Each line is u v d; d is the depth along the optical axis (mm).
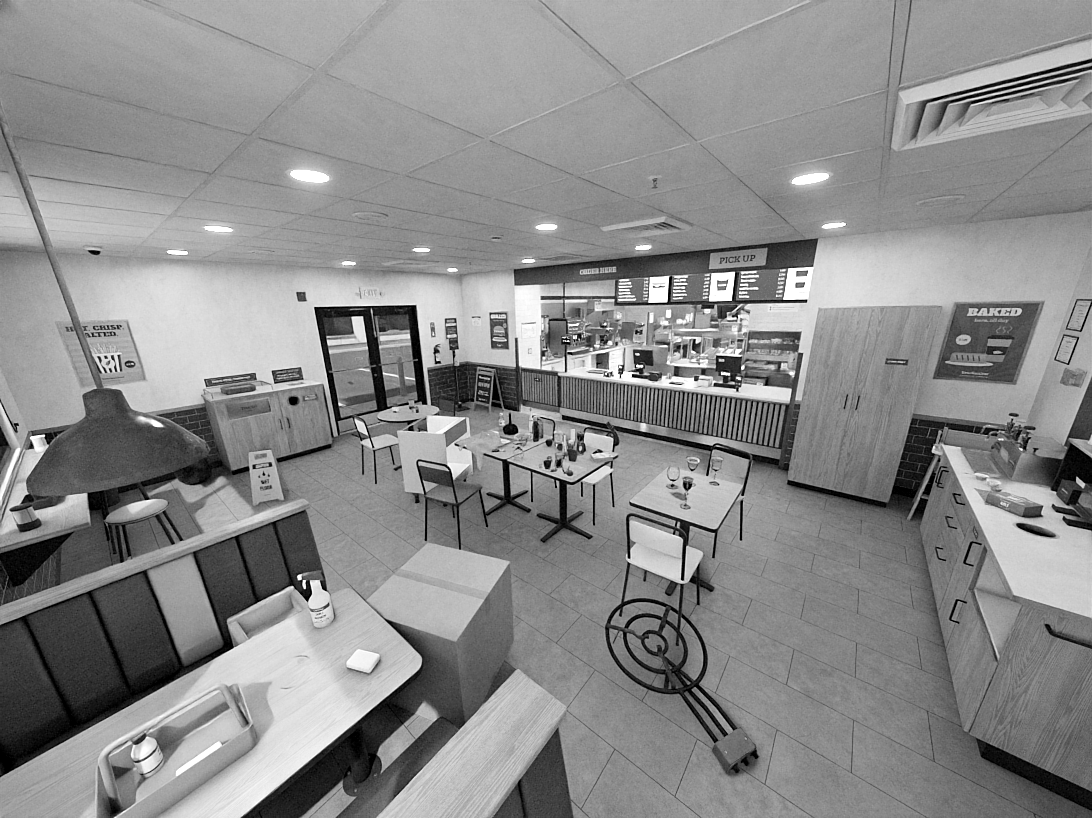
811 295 4276
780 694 2107
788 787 1706
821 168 1901
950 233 3515
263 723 1304
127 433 947
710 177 2002
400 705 2076
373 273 6541
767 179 2057
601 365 10201
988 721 1750
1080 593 1590
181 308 4784
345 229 3116
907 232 3688
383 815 832
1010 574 1706
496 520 3869
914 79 1136
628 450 5614
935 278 3642
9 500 2555
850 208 2775
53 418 4155
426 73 1053
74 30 864
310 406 5589
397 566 3217
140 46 921
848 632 2487
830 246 4074
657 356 7667
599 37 925
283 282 5565
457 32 898
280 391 5244
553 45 950
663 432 5866
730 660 2312
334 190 2079
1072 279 3151
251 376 5445
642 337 11967
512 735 981
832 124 1419
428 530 3723
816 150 1667
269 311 5494
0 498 2521
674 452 5502
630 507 4057
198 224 2819
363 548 3467
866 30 922
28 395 4003
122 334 4437
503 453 3621
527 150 1596
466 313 8072
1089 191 2453
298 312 5777
